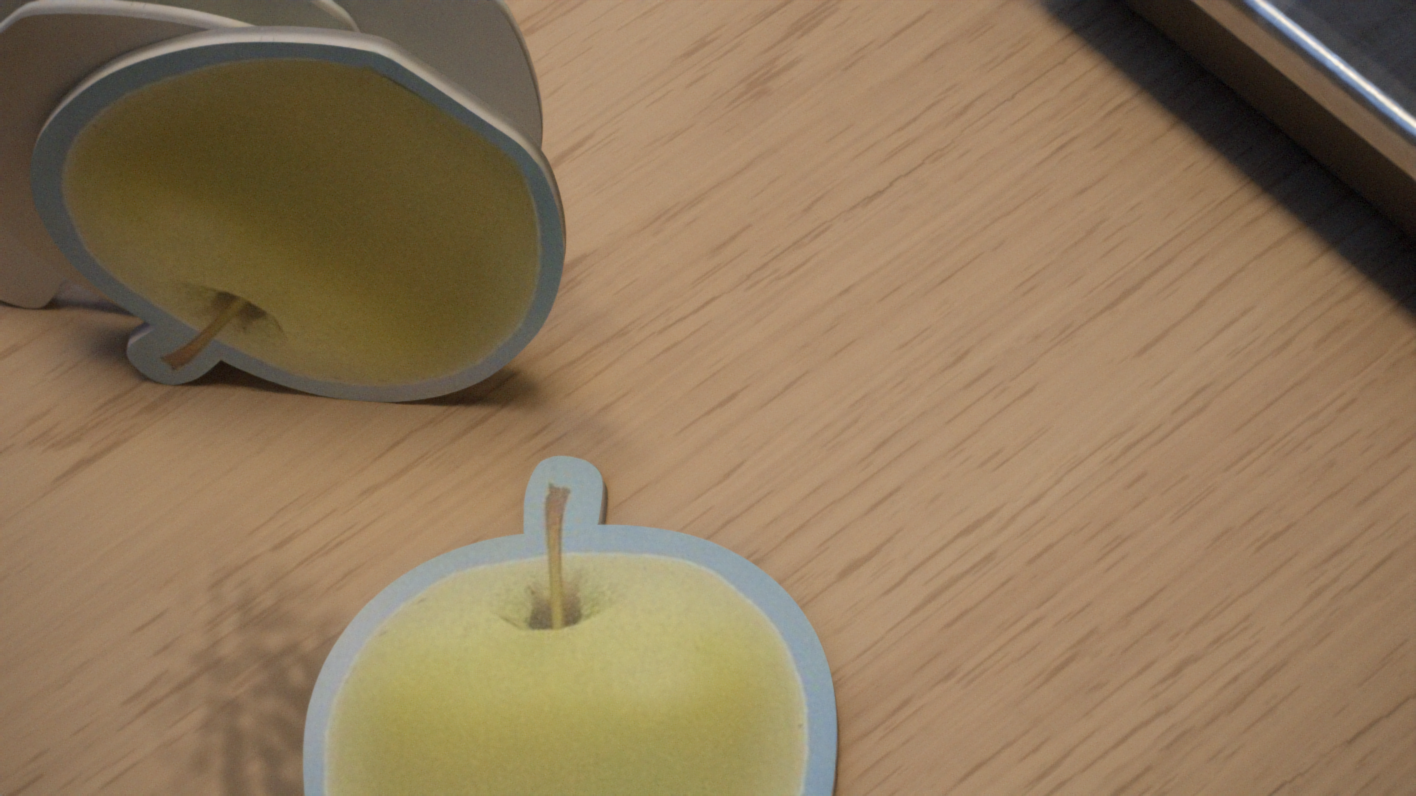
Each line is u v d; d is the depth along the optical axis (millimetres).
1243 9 462
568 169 510
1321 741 437
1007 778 436
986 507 464
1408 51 453
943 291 490
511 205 434
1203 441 469
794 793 432
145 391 488
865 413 476
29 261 490
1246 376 476
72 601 465
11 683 457
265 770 445
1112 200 499
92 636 461
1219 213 496
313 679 453
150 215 449
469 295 455
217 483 476
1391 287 484
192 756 447
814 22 526
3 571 469
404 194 436
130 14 415
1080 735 440
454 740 441
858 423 475
